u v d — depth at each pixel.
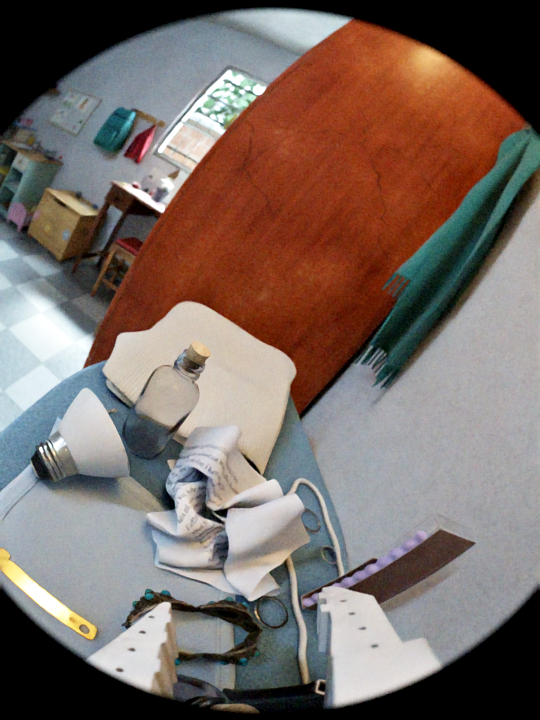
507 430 0.268
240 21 1.310
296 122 0.547
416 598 0.227
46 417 0.190
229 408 0.336
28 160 1.548
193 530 0.173
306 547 0.262
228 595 0.173
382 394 0.560
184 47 1.564
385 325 0.555
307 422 0.778
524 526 0.179
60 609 0.092
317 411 0.768
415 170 0.566
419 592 0.230
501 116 0.455
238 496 0.214
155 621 0.059
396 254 0.644
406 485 0.365
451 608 0.183
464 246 0.498
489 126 0.479
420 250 0.524
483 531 0.219
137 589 0.138
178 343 0.387
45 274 1.707
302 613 0.191
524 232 0.383
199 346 0.212
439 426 0.379
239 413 0.335
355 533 0.384
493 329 0.374
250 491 0.218
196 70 1.686
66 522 0.142
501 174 0.412
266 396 0.393
